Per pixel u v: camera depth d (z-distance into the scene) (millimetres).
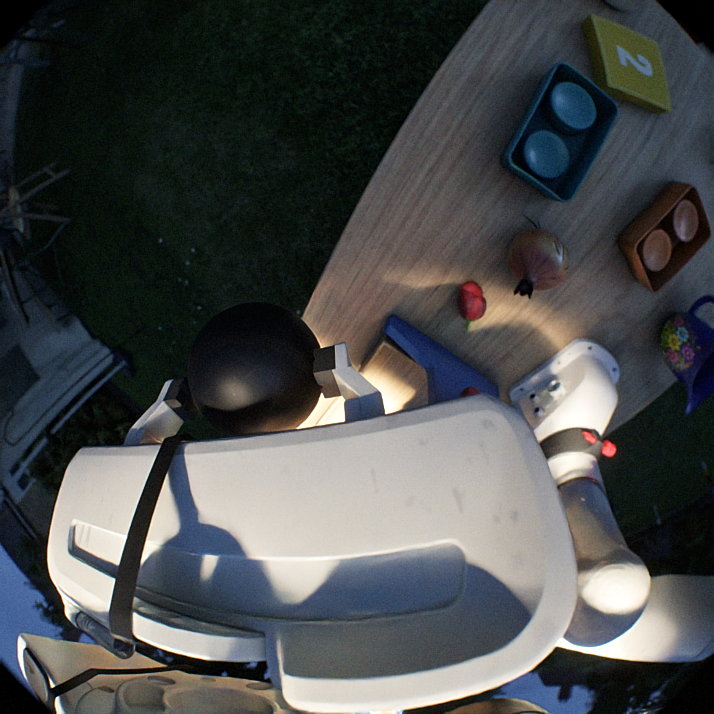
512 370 380
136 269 1325
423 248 316
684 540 1103
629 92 85
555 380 320
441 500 53
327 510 57
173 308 1426
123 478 68
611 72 82
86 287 1675
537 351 347
